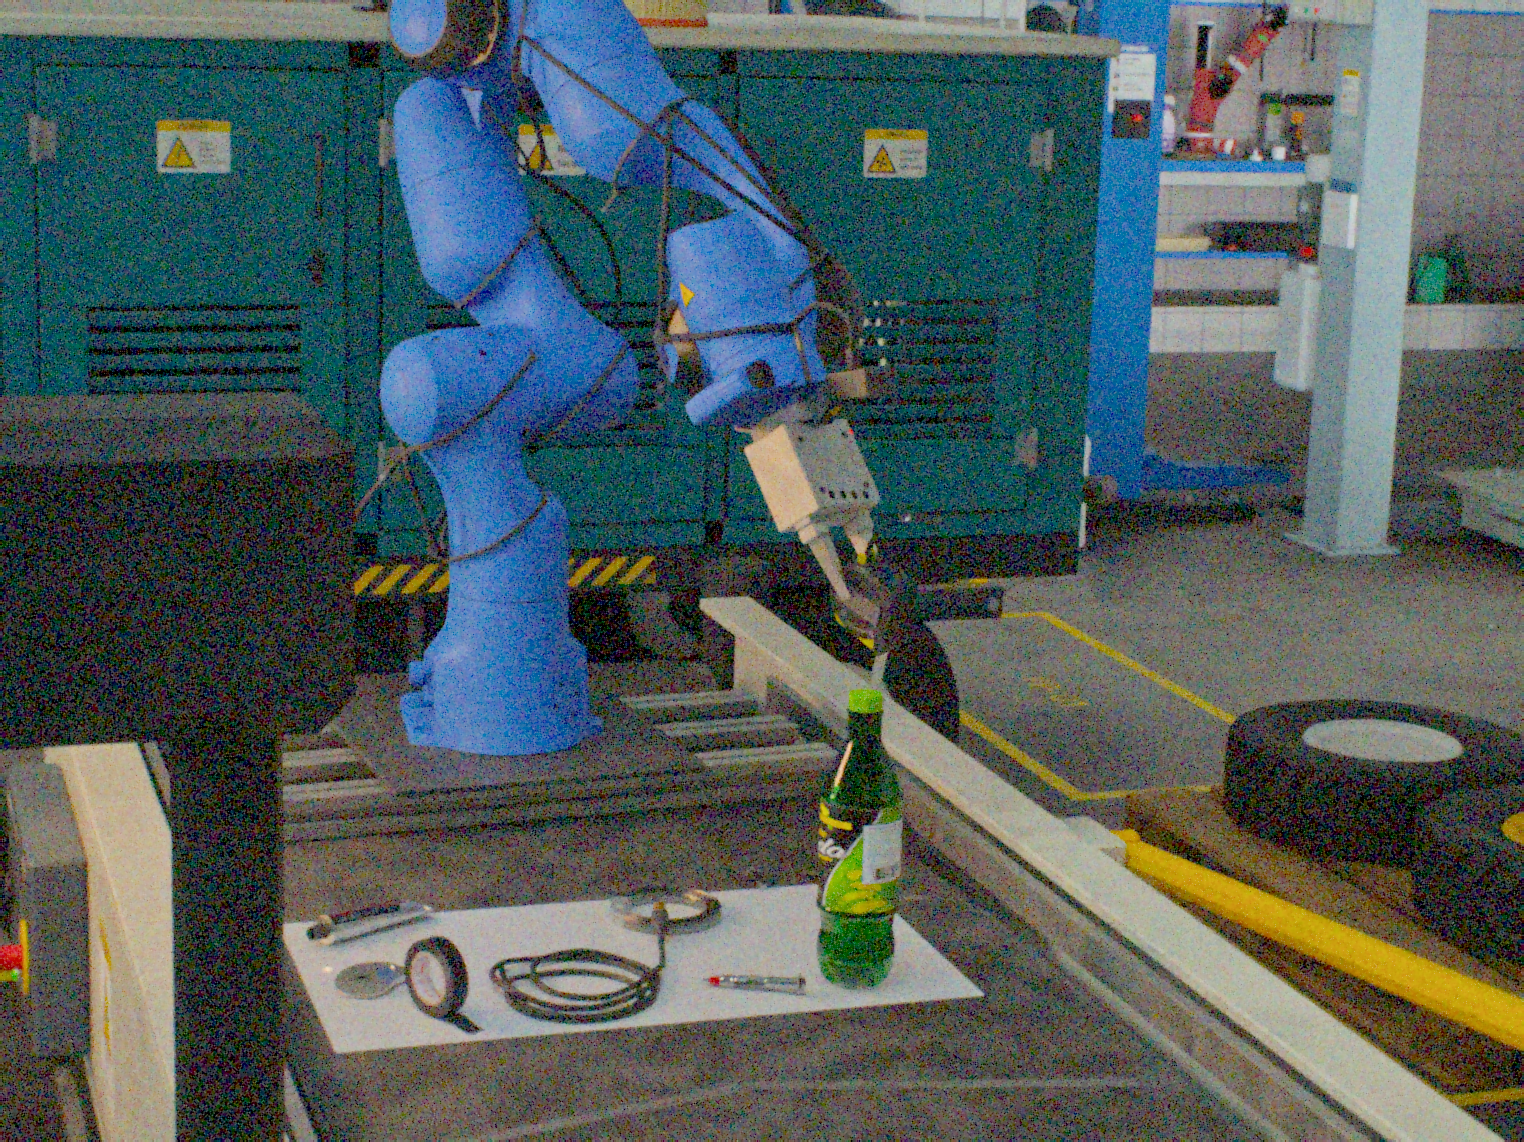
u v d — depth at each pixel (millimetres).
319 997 2091
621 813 2570
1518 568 8454
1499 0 13960
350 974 2110
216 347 5297
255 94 4729
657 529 5132
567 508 5053
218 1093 800
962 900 2361
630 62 2453
